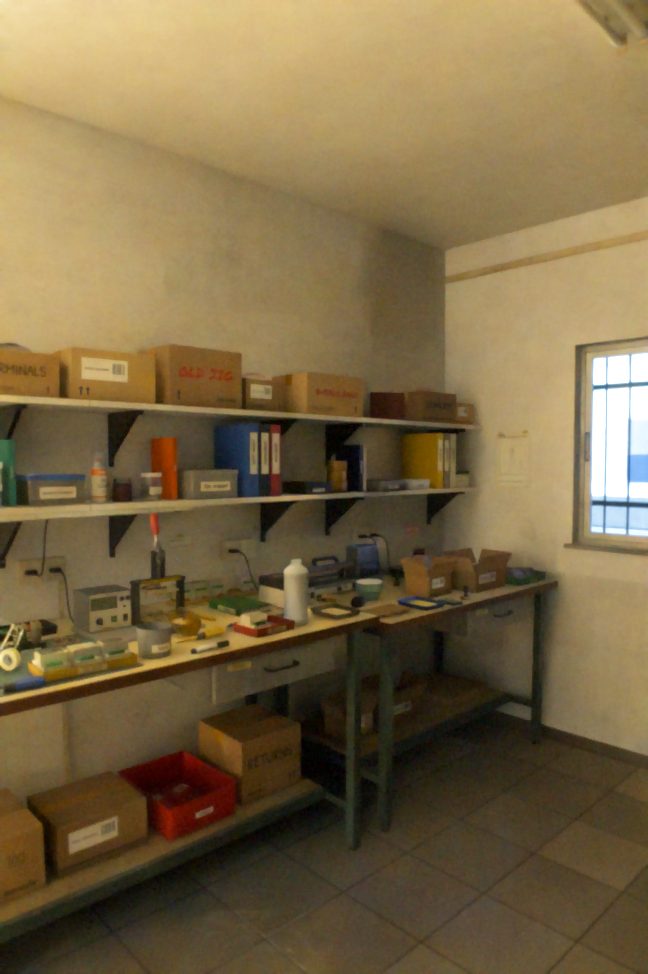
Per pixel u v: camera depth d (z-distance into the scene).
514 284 3.520
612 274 3.132
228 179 2.789
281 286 3.009
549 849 2.437
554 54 1.930
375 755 2.737
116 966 1.841
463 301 3.762
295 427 3.095
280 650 2.132
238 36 1.862
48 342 2.298
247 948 1.928
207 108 2.265
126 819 2.091
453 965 1.855
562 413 3.346
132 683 1.746
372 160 2.677
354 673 2.407
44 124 2.251
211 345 2.763
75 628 2.151
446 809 2.743
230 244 2.809
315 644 2.237
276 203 2.972
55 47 1.894
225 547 2.810
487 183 2.891
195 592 2.602
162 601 2.645
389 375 3.535
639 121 2.311
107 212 2.426
